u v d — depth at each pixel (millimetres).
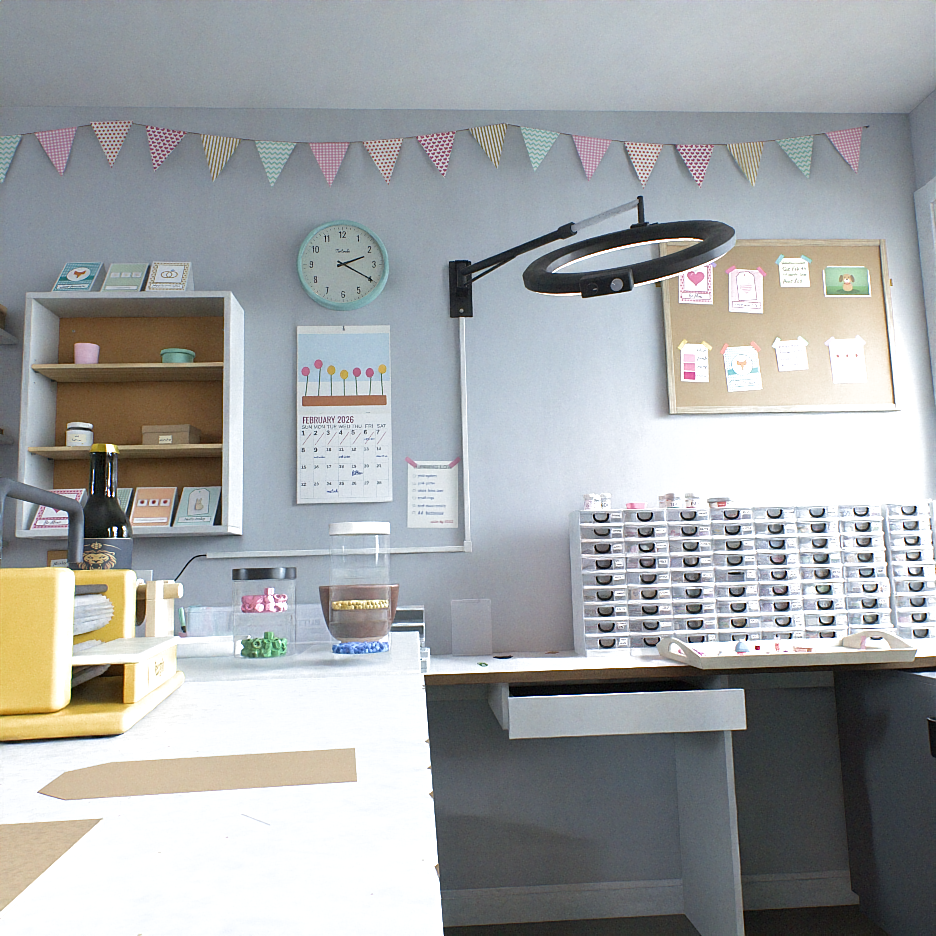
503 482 2469
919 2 2173
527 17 2190
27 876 196
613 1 2137
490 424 2490
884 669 2145
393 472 2453
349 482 2433
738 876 1954
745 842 2373
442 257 2551
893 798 2116
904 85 2552
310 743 350
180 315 2460
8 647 370
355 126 2590
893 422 2568
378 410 2468
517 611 2421
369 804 255
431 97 2548
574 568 2347
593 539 2253
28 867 203
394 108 2603
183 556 2384
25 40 2228
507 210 2584
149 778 294
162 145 2526
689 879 2275
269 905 179
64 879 198
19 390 2419
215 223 2521
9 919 175
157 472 2406
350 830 230
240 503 2385
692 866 2248
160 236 2505
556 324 2544
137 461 2406
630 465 2500
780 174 2656
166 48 2278
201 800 265
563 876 2331
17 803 267
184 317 2471
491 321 2533
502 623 2414
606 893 2320
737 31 2271
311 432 2447
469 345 2519
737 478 2514
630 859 2348
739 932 1938
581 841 2346
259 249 2519
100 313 2421
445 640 2398
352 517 2428
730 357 2552
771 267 2601
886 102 2645
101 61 2327
